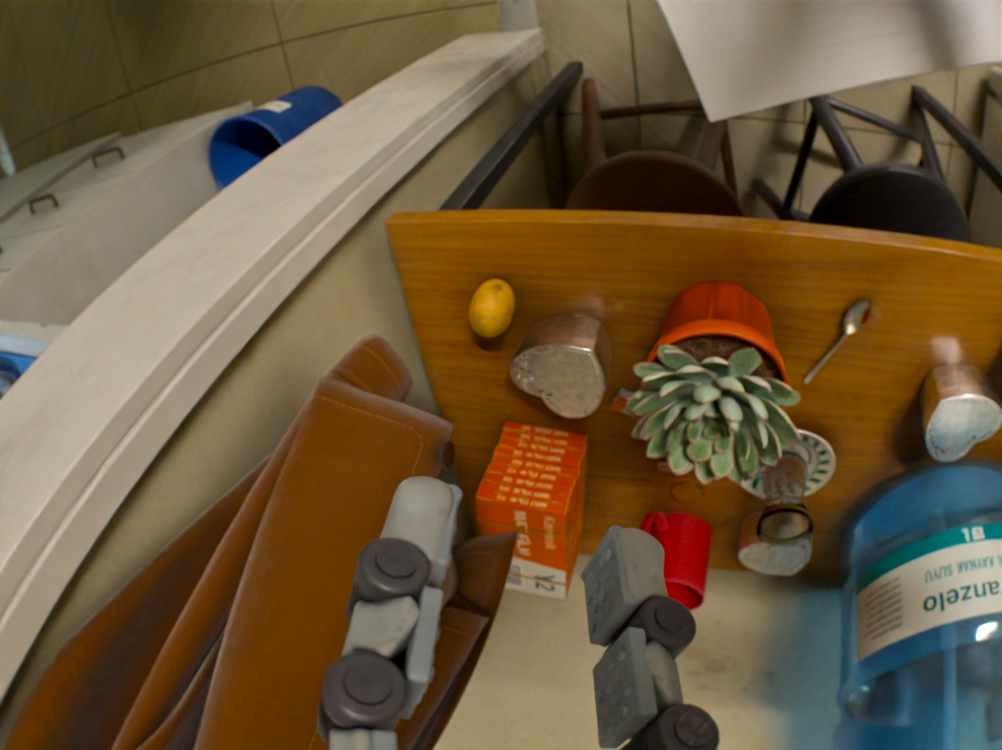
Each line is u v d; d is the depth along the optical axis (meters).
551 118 1.151
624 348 0.581
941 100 0.879
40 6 1.240
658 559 0.126
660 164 0.753
